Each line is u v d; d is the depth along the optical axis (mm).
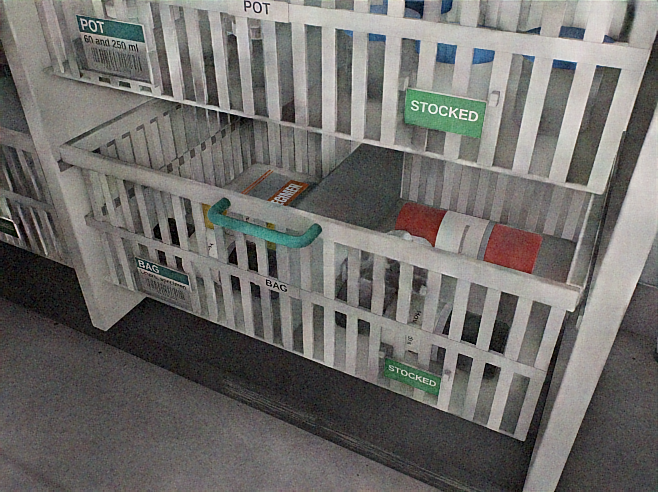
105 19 563
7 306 1024
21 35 636
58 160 723
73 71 630
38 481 749
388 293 697
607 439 799
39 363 915
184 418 829
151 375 894
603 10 371
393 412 763
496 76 424
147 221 709
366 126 524
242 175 1069
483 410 637
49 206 792
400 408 768
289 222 593
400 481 748
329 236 578
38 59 662
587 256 523
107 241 772
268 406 821
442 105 447
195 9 518
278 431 811
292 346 707
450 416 758
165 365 896
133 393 866
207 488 741
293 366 829
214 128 964
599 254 526
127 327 894
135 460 774
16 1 620
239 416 831
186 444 794
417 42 500
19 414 835
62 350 937
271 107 533
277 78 513
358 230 558
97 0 562
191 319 908
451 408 639
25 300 1003
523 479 684
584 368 512
